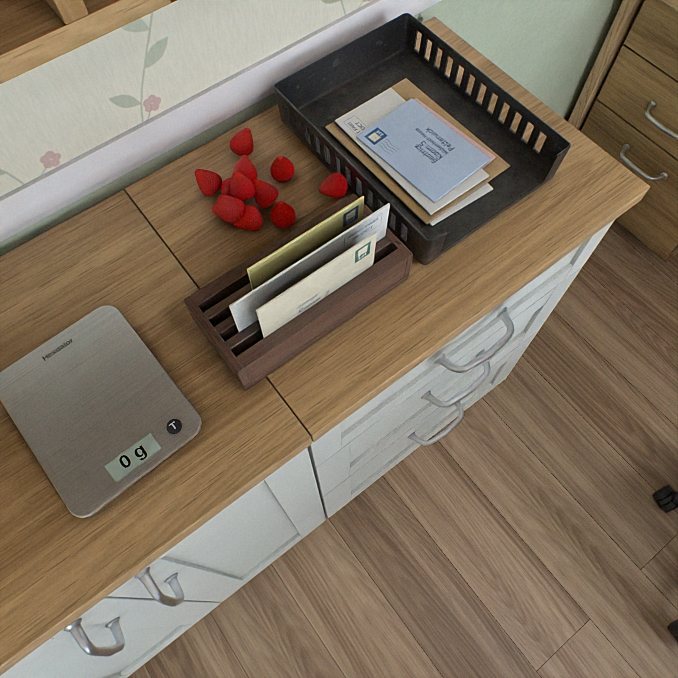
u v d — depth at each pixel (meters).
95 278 0.778
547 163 0.829
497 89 0.830
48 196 0.776
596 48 1.510
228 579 1.148
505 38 1.211
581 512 1.493
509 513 1.495
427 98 0.895
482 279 0.767
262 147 0.871
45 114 0.707
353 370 0.715
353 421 0.856
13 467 0.671
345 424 0.839
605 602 1.403
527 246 0.787
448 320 0.742
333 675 1.348
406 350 0.725
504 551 1.456
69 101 0.714
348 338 0.734
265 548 1.201
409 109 0.874
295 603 1.414
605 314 1.733
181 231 0.808
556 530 1.475
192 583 0.955
